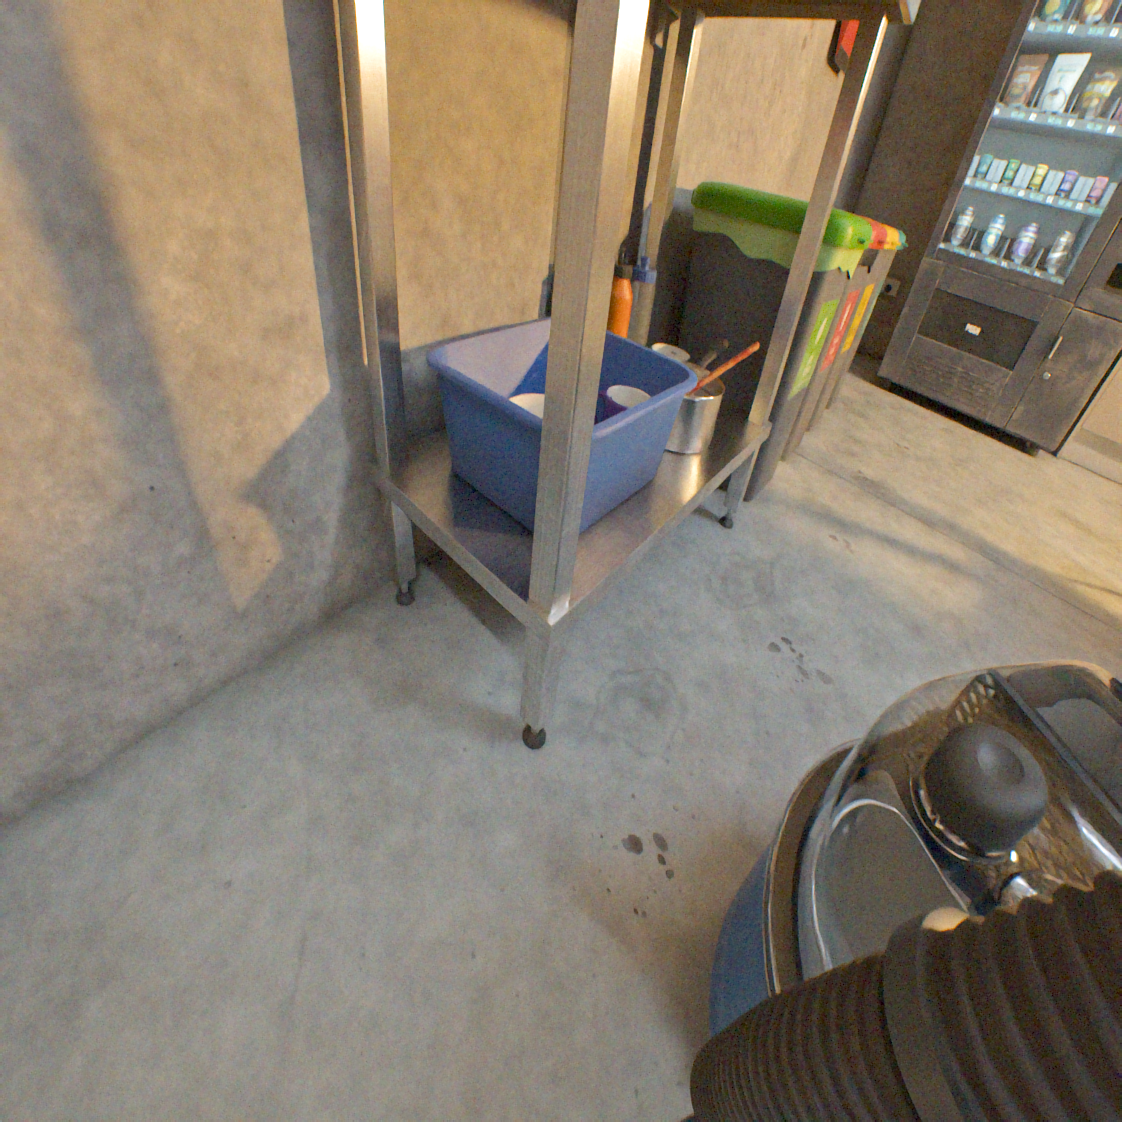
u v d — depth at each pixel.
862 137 2.208
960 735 0.268
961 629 0.993
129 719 0.585
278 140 0.469
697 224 1.064
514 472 0.605
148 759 0.592
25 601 0.446
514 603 0.561
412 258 0.660
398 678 0.747
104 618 0.517
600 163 0.308
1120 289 1.583
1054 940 0.057
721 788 0.674
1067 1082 0.051
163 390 0.481
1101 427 1.839
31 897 0.461
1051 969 0.056
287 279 0.539
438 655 0.790
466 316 0.783
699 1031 0.466
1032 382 1.828
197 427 0.525
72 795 0.543
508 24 0.610
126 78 0.359
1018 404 1.888
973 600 1.079
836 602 1.008
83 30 0.327
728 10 0.806
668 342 1.402
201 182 0.433
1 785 0.485
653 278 0.999
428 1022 0.449
